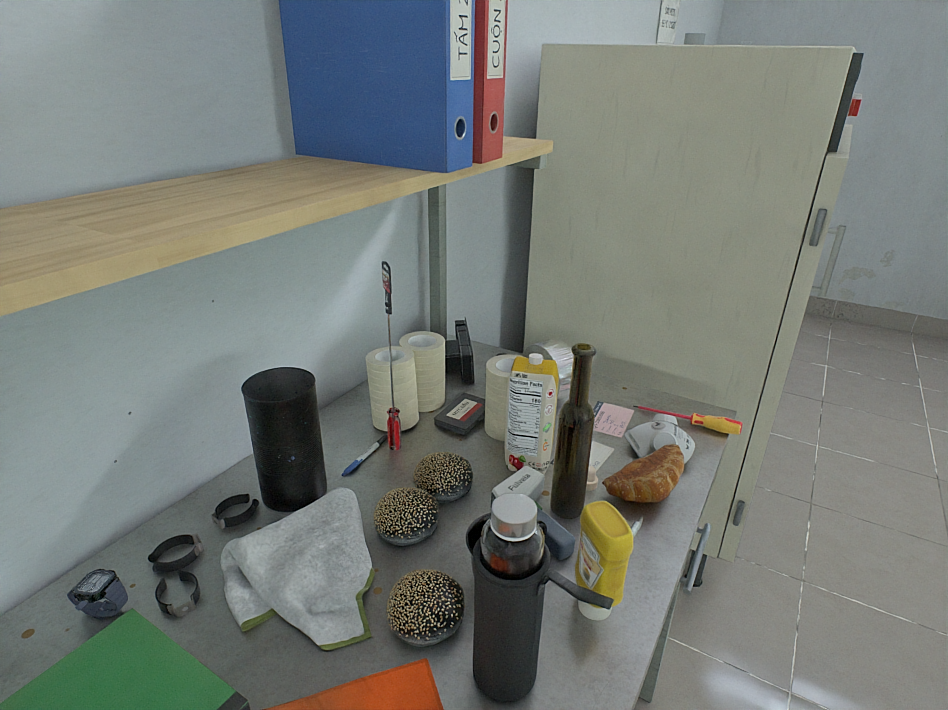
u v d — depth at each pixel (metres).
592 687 0.658
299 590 0.749
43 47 0.644
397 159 0.836
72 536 0.804
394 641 0.705
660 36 2.536
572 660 0.687
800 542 2.027
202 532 0.859
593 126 1.453
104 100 0.710
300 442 0.848
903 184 3.357
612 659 0.689
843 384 3.018
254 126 0.899
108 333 0.781
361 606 0.746
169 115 0.782
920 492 2.272
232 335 0.957
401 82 0.787
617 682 0.664
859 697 1.538
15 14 0.616
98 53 0.692
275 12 0.884
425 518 0.839
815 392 2.942
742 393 1.516
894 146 3.314
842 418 2.732
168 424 0.893
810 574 1.902
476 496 0.938
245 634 0.711
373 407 1.084
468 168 0.888
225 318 0.937
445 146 0.789
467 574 0.798
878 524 2.113
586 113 1.450
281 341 1.053
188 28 0.776
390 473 0.986
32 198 0.669
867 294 3.651
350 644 0.701
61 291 0.437
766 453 2.481
